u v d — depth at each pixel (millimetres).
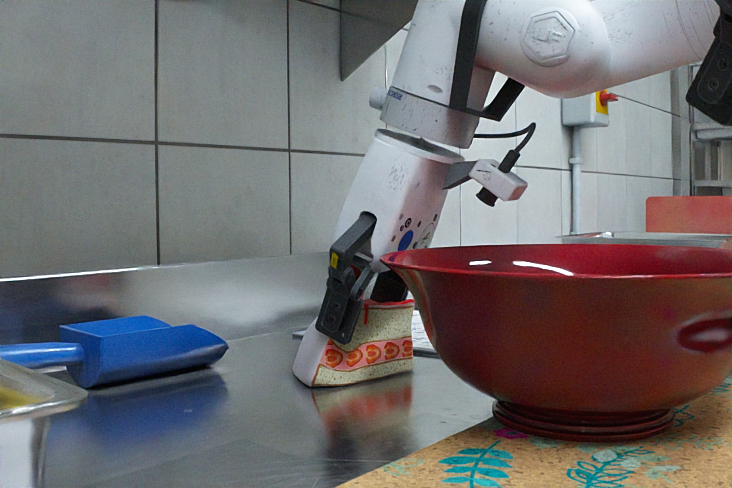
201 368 666
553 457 406
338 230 565
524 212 1393
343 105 995
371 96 587
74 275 669
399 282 645
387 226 546
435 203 589
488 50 509
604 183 1700
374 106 590
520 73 500
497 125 1310
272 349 753
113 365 575
